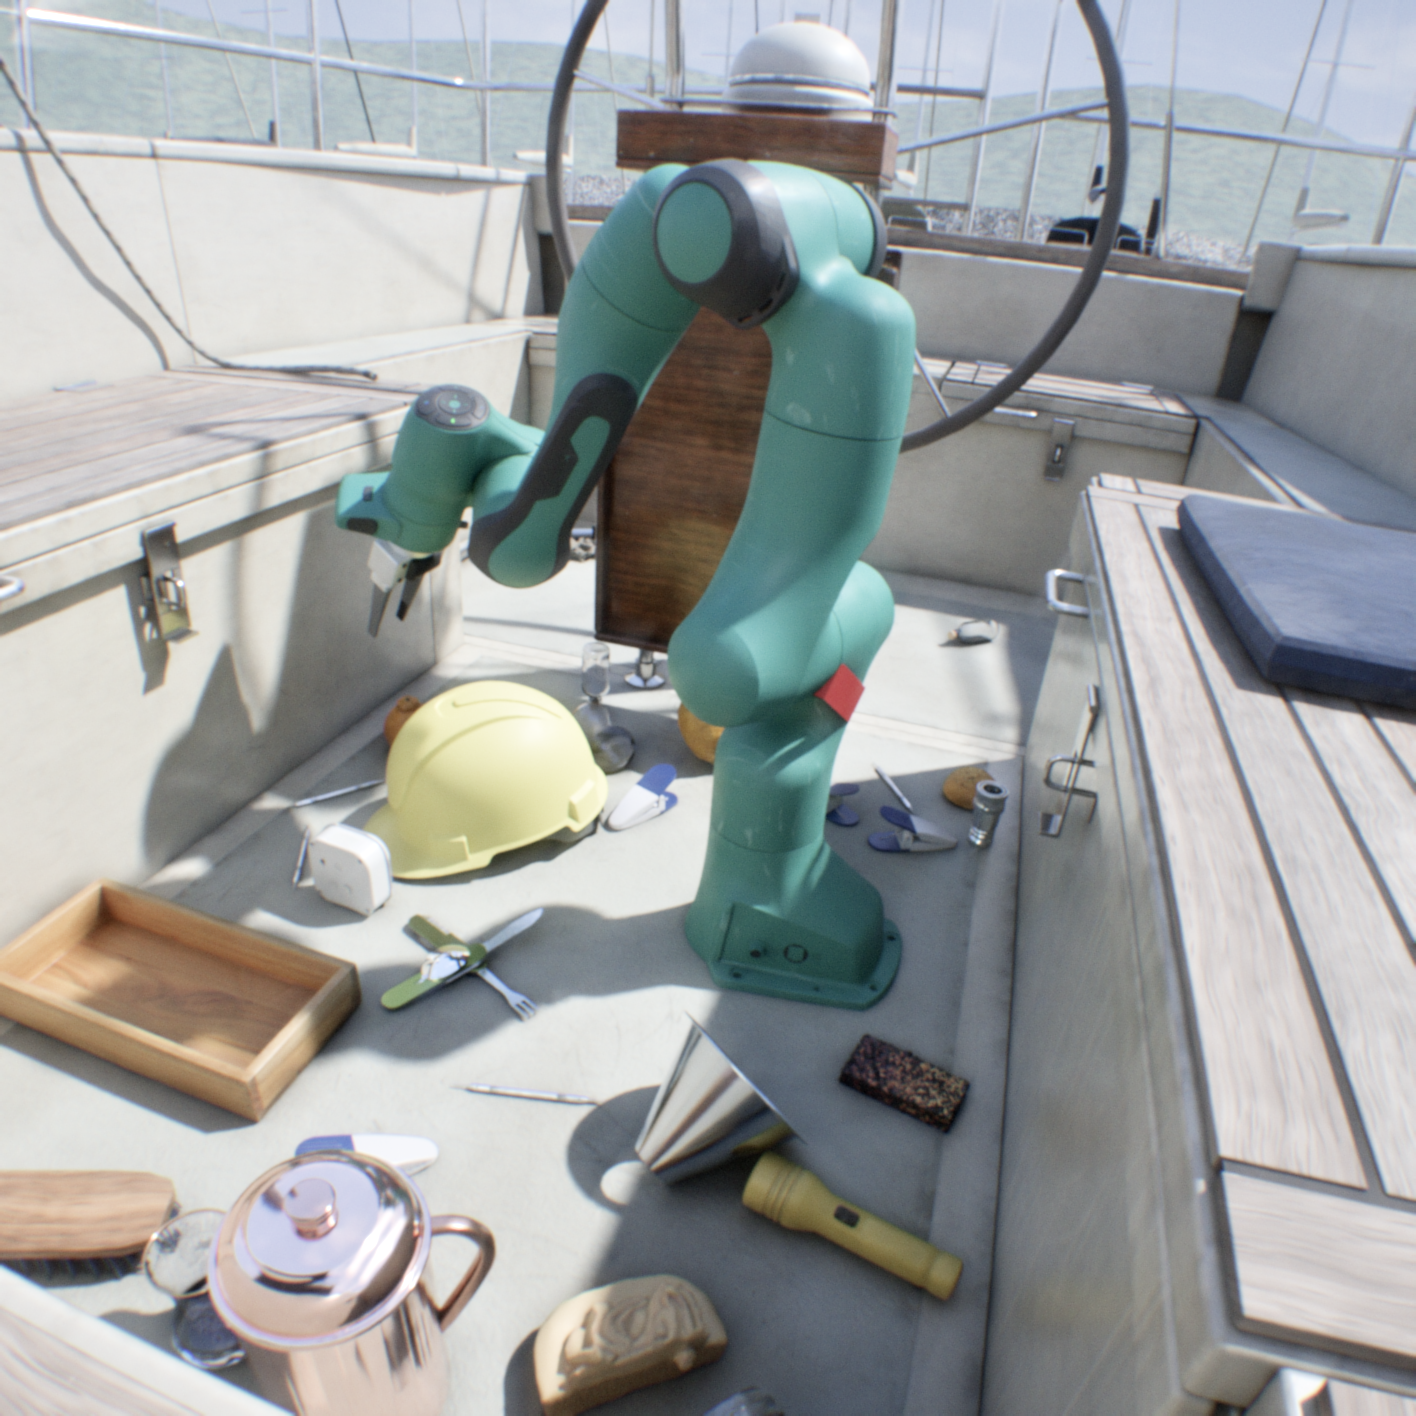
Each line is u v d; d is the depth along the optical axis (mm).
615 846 1109
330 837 945
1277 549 752
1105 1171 446
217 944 872
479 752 1003
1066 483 1874
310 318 1709
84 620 848
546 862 1072
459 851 1016
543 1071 810
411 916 973
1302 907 399
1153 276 2052
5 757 792
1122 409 1767
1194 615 725
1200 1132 299
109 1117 719
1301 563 716
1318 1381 226
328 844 938
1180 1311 263
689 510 1278
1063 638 1157
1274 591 669
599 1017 871
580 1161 732
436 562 1066
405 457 914
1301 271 1826
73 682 849
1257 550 755
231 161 1481
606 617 1384
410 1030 837
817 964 913
